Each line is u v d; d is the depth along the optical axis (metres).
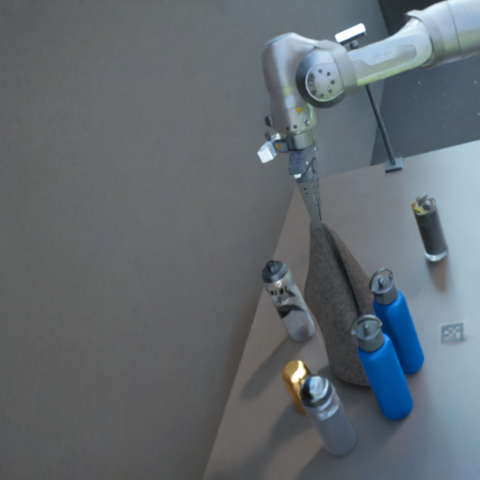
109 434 1.287
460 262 1.596
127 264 1.462
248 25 2.393
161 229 1.619
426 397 1.307
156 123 1.684
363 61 1.101
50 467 1.115
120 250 1.447
